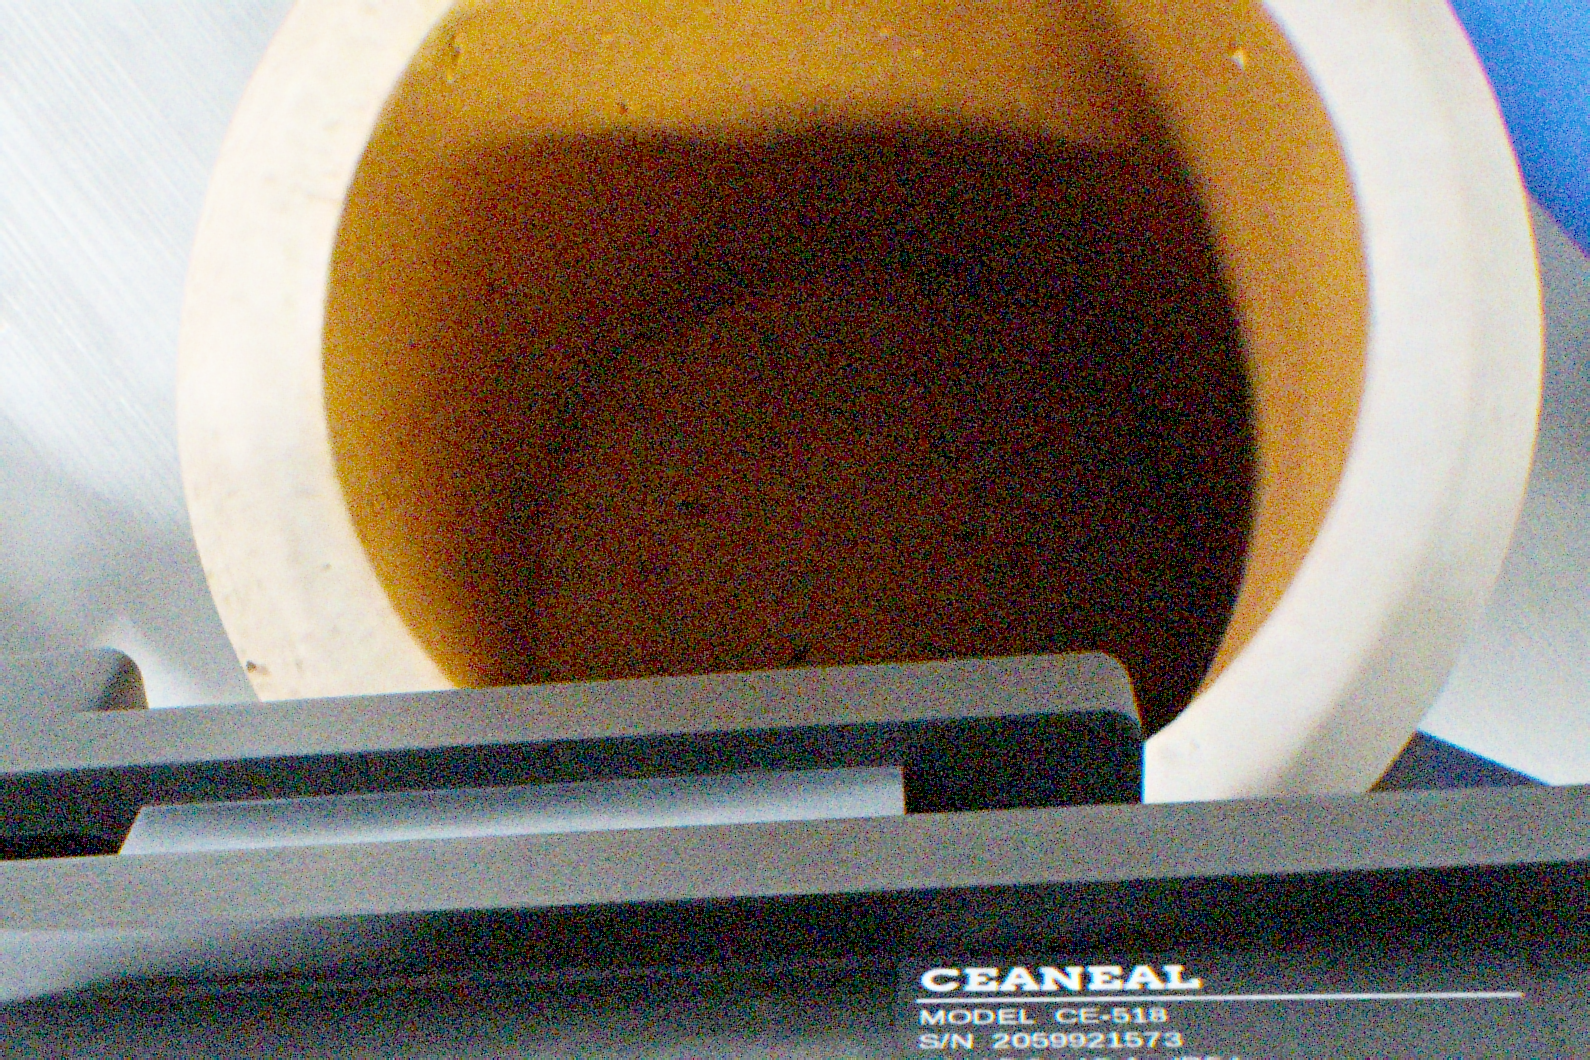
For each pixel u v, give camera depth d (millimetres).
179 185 270
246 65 269
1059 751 120
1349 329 153
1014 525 245
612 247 215
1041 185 206
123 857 118
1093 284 221
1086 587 243
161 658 271
